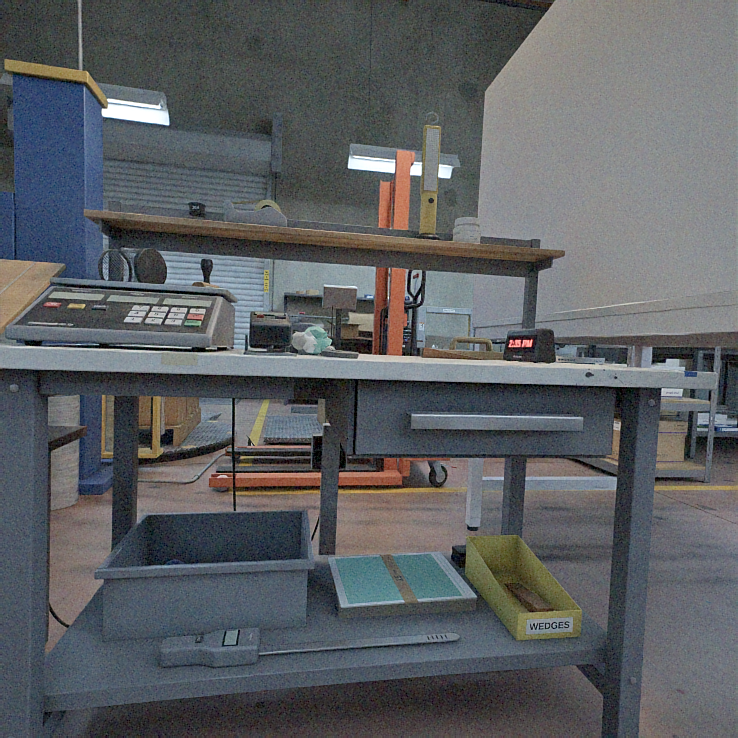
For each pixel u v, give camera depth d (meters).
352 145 5.155
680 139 0.969
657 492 2.749
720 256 0.869
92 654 0.852
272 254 1.226
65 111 2.237
